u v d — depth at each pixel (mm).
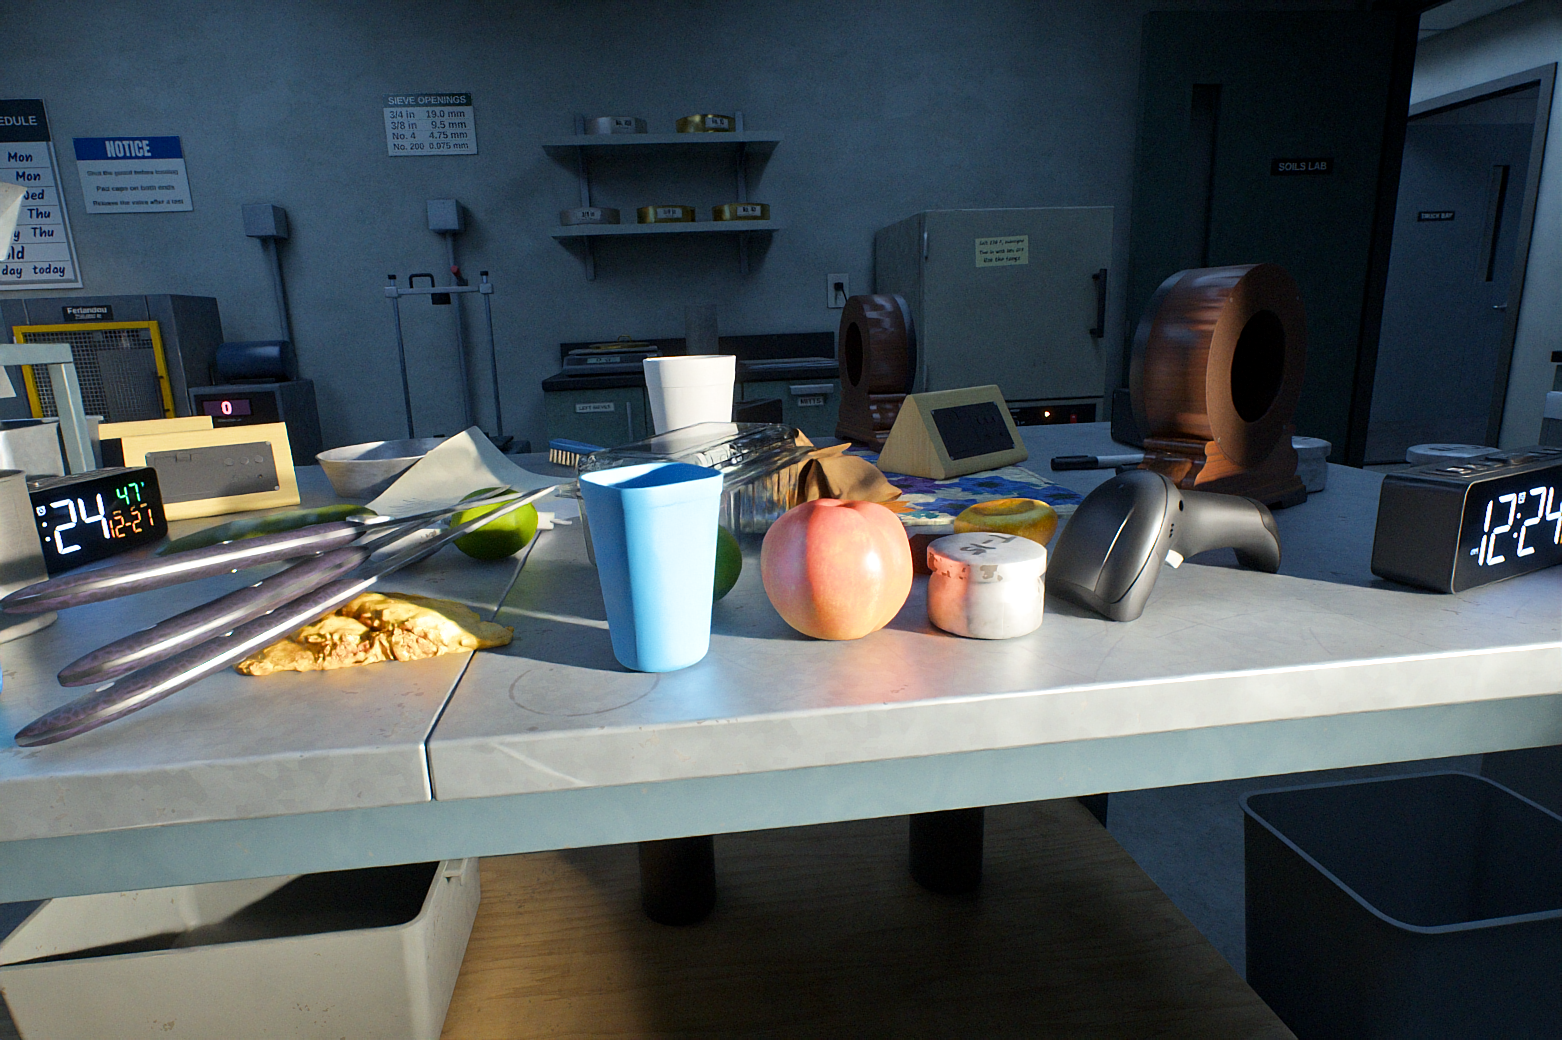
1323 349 3129
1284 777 1807
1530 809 1056
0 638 495
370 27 2710
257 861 405
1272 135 2931
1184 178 2928
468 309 2933
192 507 842
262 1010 877
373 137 2781
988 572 430
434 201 2752
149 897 1090
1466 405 5209
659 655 409
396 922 1155
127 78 2666
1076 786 447
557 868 1265
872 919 1128
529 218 2891
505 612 519
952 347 2569
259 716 386
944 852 1155
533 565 623
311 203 2804
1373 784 1122
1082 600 472
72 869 395
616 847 1312
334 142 2772
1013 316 2568
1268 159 2948
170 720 385
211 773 346
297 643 452
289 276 2846
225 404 2515
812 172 2961
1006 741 385
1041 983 1006
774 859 1266
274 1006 877
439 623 452
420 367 2958
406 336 2930
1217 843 1594
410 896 1196
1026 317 2574
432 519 543
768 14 2833
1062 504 732
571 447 1064
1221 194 2957
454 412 3004
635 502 381
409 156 2806
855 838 1309
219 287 2829
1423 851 1147
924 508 739
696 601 411
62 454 845
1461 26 4258
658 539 390
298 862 407
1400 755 466
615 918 1151
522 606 529
